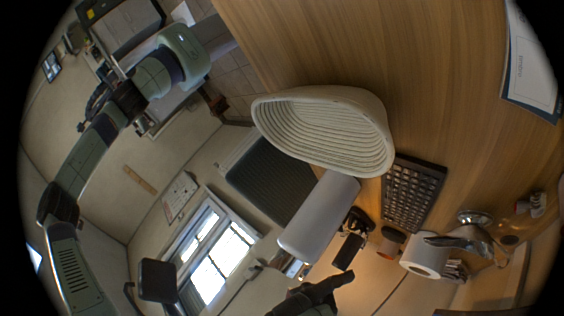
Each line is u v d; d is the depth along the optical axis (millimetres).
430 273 374
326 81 278
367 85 237
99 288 77
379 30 159
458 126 179
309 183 772
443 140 214
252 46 297
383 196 428
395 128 265
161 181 2333
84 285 64
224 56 1538
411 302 575
